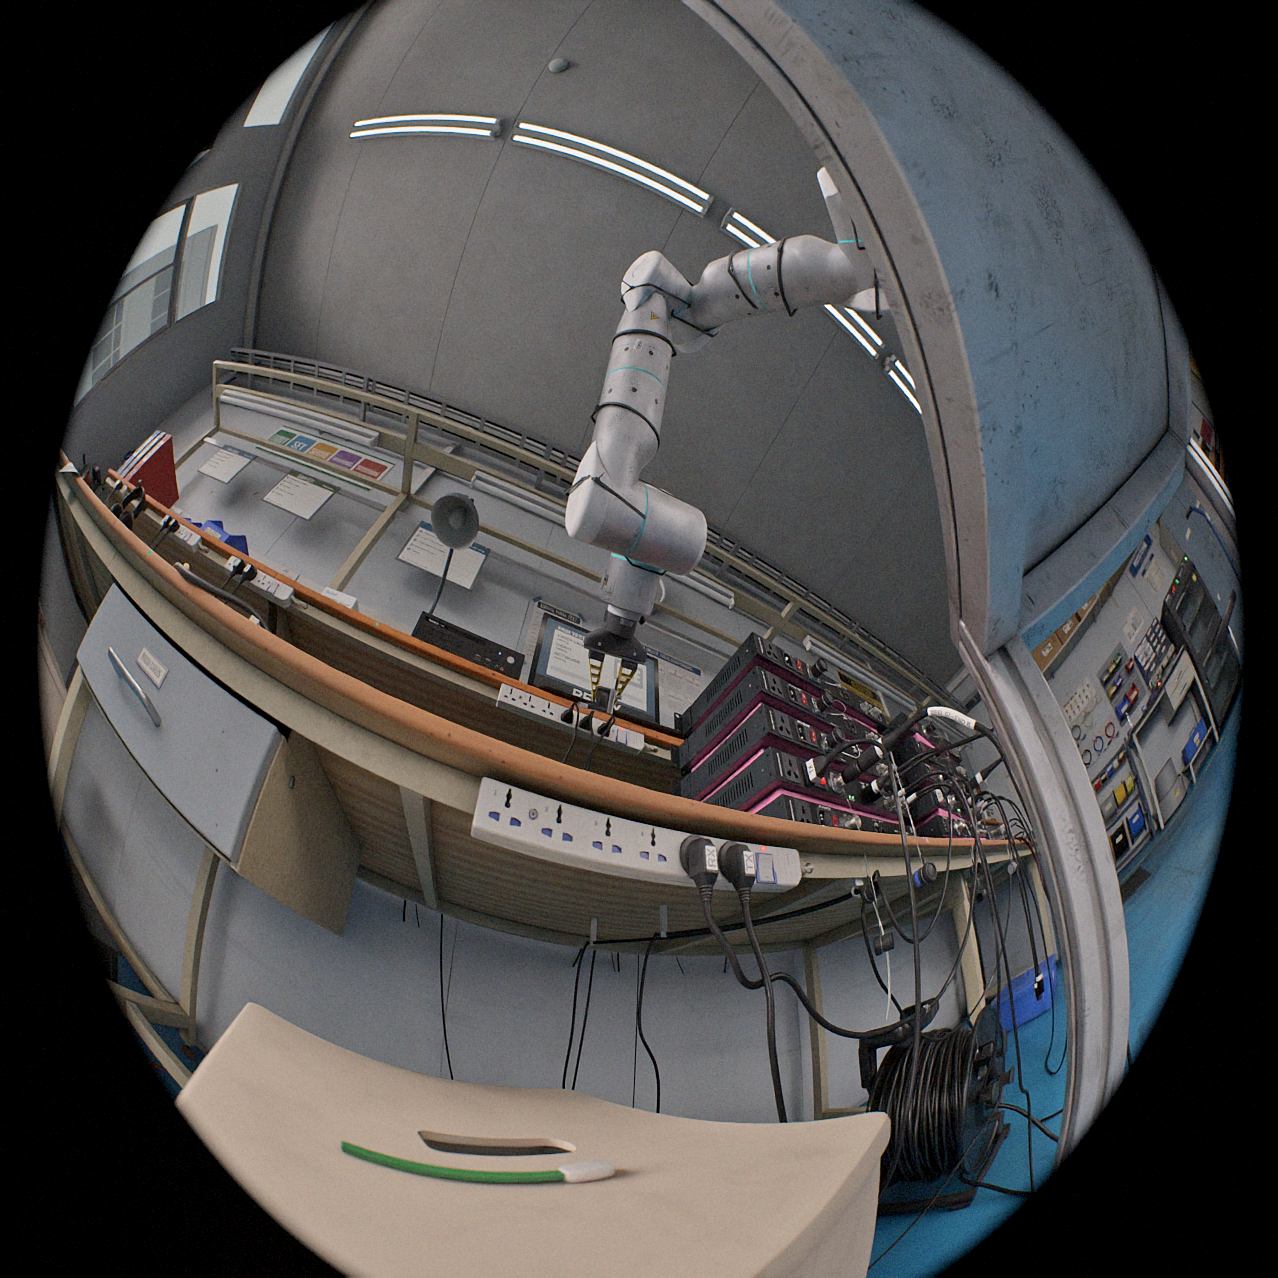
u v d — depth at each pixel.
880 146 0.051
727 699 0.640
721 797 0.563
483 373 2.026
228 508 0.914
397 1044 0.504
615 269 1.680
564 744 0.958
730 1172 0.086
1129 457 0.095
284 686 0.247
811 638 1.805
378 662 0.787
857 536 2.713
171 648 0.168
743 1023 0.891
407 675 0.812
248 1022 0.069
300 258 1.160
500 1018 0.670
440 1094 0.147
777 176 1.238
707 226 1.499
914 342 0.122
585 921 0.681
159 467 0.484
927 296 0.092
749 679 0.600
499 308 1.779
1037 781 0.135
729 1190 0.070
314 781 0.317
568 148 1.139
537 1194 0.064
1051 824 0.116
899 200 0.066
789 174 1.215
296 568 1.021
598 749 0.968
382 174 1.005
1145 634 1.087
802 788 0.494
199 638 0.198
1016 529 0.134
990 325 0.079
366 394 1.077
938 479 0.172
